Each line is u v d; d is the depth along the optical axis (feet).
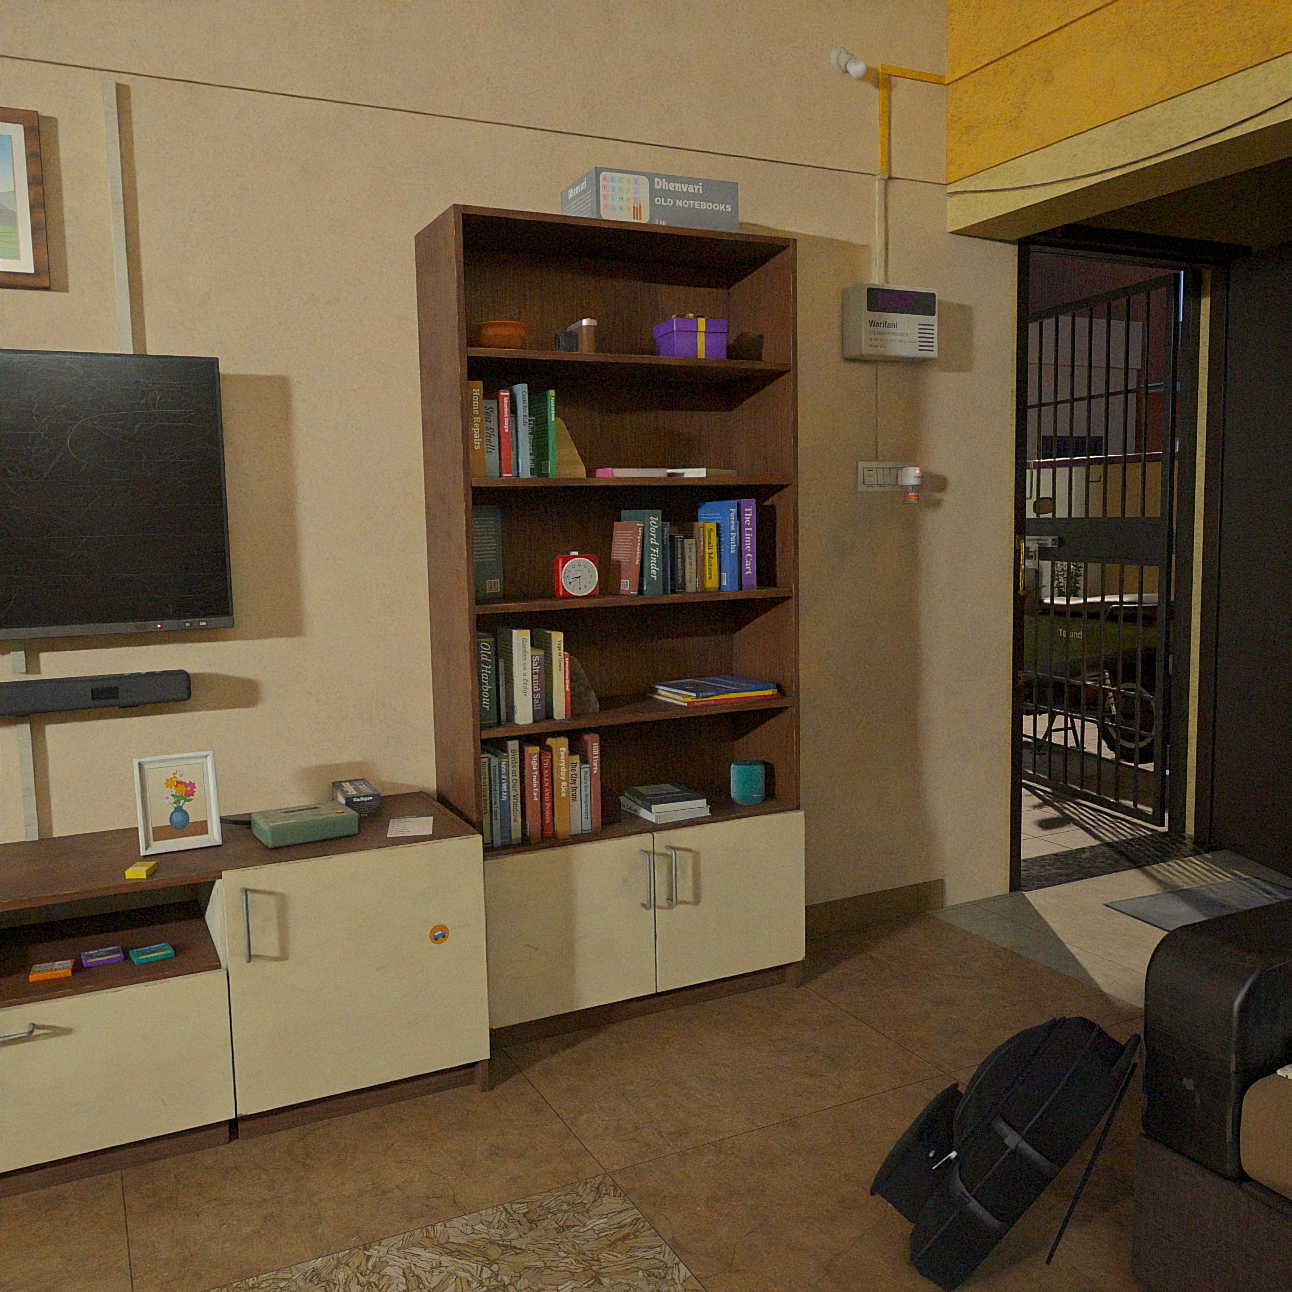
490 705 8.432
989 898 11.893
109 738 8.125
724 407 10.042
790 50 10.012
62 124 7.681
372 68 8.485
